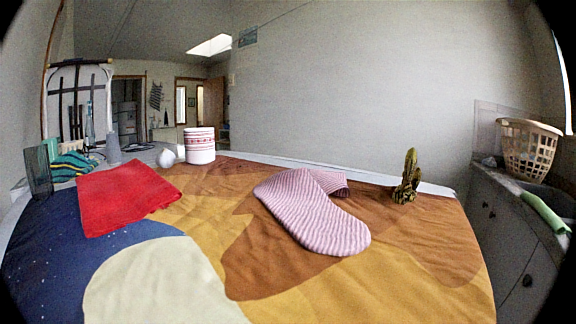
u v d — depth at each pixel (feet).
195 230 0.635
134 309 0.269
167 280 0.387
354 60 3.863
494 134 2.265
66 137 2.101
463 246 0.439
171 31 7.406
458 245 0.453
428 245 0.499
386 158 3.871
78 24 3.554
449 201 0.797
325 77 4.355
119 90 11.641
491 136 2.321
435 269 0.386
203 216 0.738
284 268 0.477
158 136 11.957
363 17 3.463
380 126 3.837
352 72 3.956
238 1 5.438
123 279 0.343
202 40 9.316
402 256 0.477
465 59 2.375
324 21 4.022
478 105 2.417
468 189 2.800
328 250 0.527
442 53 2.670
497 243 1.216
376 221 0.698
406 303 0.308
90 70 2.214
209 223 0.690
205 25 7.470
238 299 0.366
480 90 2.326
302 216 0.735
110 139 1.459
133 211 0.673
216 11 6.286
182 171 1.347
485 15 1.650
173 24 6.726
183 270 0.435
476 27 1.942
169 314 0.289
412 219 0.681
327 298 0.369
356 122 4.140
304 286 0.411
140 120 11.297
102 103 2.611
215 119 14.992
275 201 0.869
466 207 2.712
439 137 3.102
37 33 0.786
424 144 3.324
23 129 1.011
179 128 18.377
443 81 2.819
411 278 0.382
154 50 9.412
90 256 0.373
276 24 4.805
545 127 0.753
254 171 1.389
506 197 1.188
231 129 6.538
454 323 0.198
